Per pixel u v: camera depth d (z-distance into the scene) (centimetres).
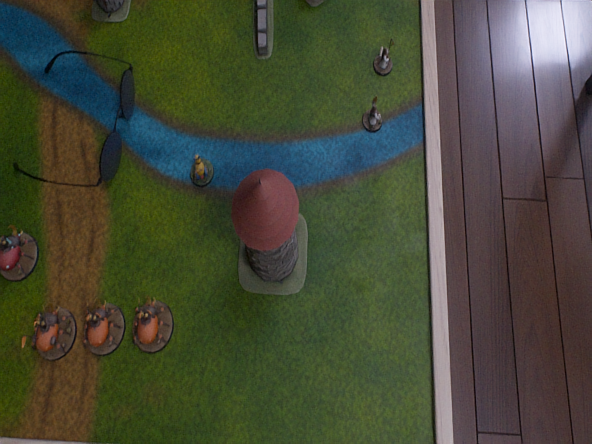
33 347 55.1
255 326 57.0
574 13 178.5
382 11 69.3
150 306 55.5
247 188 46.1
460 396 141.5
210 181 61.9
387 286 58.3
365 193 61.6
